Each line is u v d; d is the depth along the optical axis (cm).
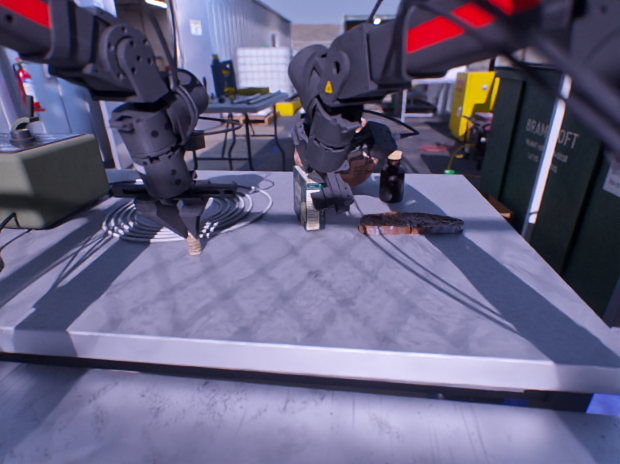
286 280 48.0
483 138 383.6
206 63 591.9
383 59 32.5
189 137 44.7
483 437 33.7
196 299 44.3
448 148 460.6
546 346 36.3
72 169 67.3
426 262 51.9
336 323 39.9
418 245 56.7
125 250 56.3
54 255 55.1
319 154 47.7
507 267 50.4
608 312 99.9
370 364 36.8
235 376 45.1
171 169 43.3
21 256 54.9
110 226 64.8
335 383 43.9
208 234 60.1
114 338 38.9
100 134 376.5
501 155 240.4
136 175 94.8
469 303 43.0
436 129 601.7
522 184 209.6
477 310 41.7
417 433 34.1
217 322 40.3
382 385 43.2
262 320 40.5
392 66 31.6
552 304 42.6
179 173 44.4
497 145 247.6
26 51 30.0
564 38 20.6
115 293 45.7
